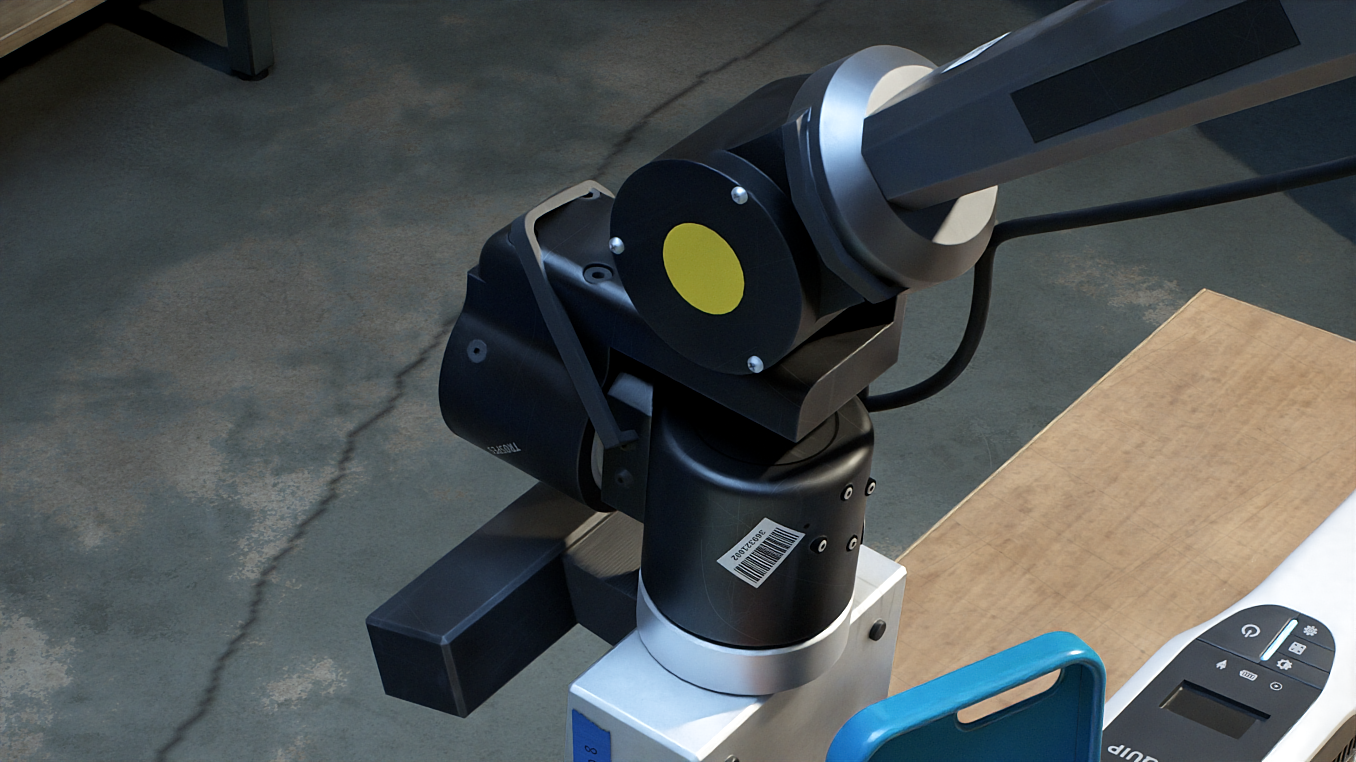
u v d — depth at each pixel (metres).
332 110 3.024
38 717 2.299
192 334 2.708
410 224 2.846
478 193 2.888
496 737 2.269
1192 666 0.945
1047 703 0.799
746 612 0.774
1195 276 2.749
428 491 2.513
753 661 0.786
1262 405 1.157
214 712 2.299
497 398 0.779
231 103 3.043
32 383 2.654
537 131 2.979
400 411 2.604
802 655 0.790
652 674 0.799
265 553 2.452
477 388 0.782
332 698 2.308
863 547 0.840
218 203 2.887
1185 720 0.926
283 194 2.897
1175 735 0.920
